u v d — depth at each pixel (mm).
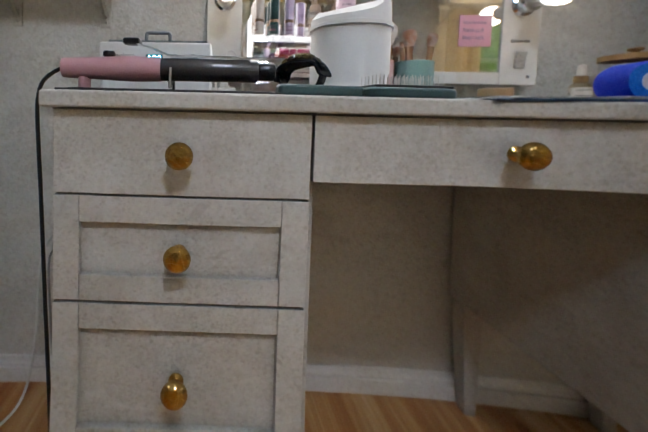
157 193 446
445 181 439
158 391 465
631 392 546
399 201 900
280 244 447
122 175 445
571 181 437
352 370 917
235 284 449
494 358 913
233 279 450
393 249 905
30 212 917
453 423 854
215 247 456
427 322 912
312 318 917
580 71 792
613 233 557
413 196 899
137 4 889
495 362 914
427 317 912
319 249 909
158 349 463
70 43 896
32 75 901
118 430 460
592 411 890
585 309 595
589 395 597
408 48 759
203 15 887
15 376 927
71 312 454
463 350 866
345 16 558
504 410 903
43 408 853
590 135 434
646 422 533
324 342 919
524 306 696
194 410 466
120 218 448
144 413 467
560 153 435
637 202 530
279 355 452
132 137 443
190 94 428
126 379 465
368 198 901
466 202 843
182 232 455
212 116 440
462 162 438
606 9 871
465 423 857
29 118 906
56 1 892
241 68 474
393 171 439
